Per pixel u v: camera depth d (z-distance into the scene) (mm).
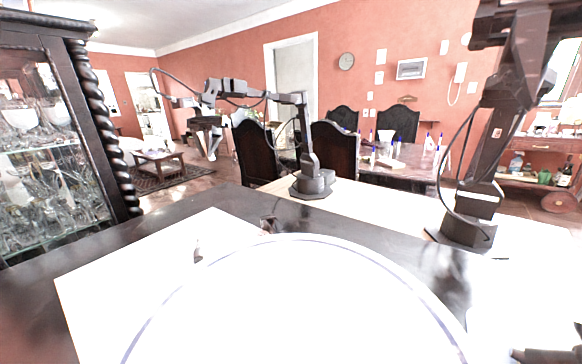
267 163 1730
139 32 4899
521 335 281
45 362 281
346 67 3427
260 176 1848
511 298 333
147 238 526
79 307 354
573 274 522
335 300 216
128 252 480
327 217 577
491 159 560
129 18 4064
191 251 473
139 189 3415
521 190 2686
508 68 198
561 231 674
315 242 305
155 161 3484
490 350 266
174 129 7414
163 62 6491
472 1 2426
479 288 353
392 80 3131
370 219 788
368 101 3416
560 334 283
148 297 366
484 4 211
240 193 748
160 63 6605
